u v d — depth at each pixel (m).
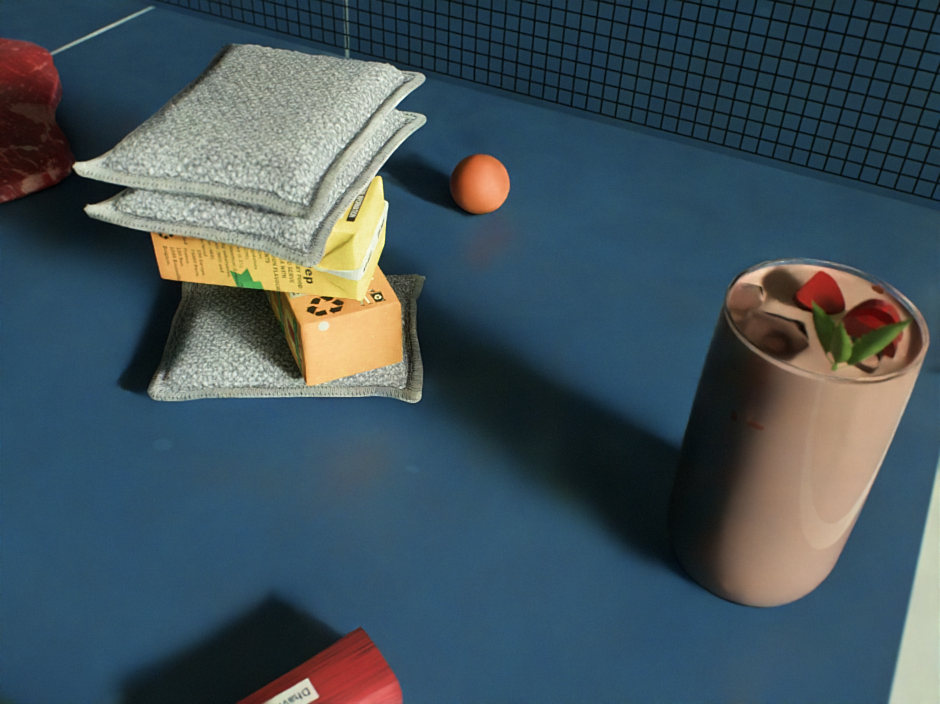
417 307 0.576
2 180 0.642
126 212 0.431
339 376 0.490
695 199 0.680
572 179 0.696
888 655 0.405
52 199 0.655
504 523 0.453
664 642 0.407
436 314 0.572
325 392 0.499
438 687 0.388
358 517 0.453
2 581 0.420
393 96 0.468
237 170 0.401
